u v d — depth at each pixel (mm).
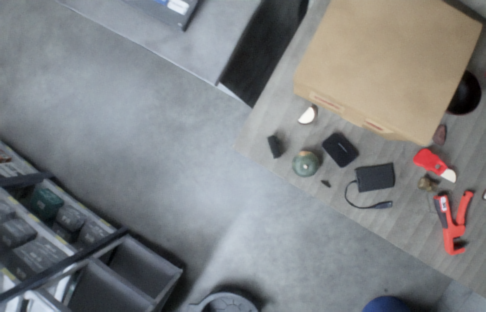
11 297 978
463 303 1370
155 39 773
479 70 679
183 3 721
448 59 495
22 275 1215
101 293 1393
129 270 1747
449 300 1480
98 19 799
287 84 770
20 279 1221
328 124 760
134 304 1363
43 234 1432
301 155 735
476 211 706
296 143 778
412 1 497
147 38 777
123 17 785
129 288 1337
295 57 761
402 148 731
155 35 772
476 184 702
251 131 797
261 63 1172
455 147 706
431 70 502
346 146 742
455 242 722
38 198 1728
